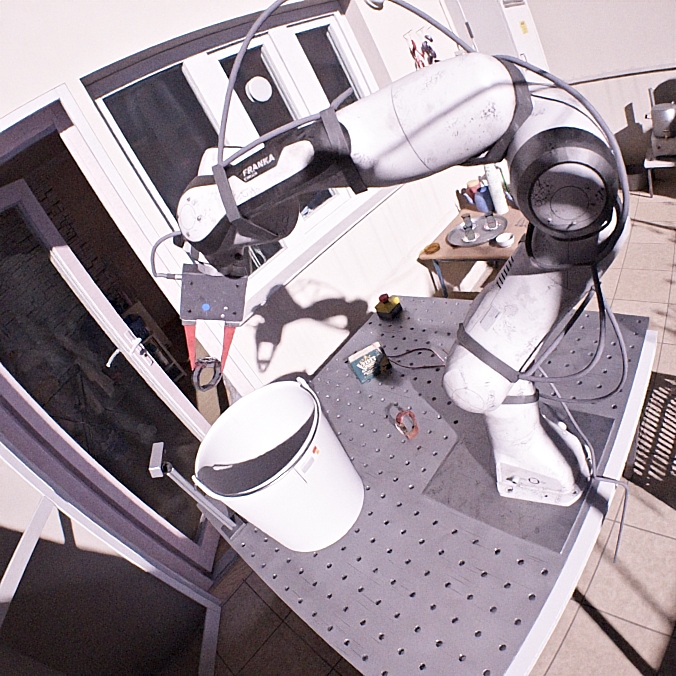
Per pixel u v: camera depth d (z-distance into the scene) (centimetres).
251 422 96.5
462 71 31.5
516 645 52.2
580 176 28.4
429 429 99.0
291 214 54.1
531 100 32.5
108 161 117.3
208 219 44.3
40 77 95.2
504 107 31.9
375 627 65.2
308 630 140.3
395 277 222.7
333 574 78.1
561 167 28.8
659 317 178.3
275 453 101.5
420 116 34.3
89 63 105.0
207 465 84.4
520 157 31.7
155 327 452.7
